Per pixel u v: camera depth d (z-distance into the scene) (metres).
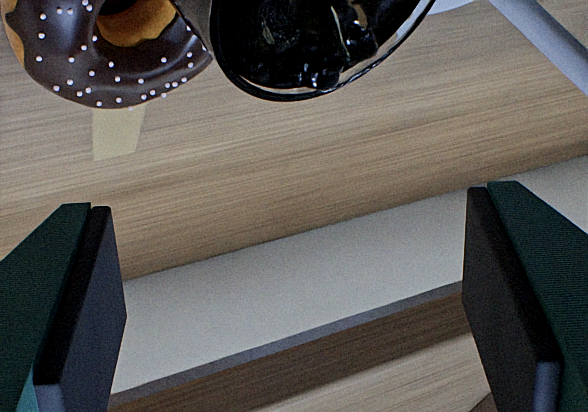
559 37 0.475
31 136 0.479
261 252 0.643
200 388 0.478
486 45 0.608
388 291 0.645
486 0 0.576
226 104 0.531
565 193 0.747
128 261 0.589
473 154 0.695
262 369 0.493
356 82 0.572
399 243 0.675
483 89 0.642
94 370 0.092
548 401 0.079
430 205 0.706
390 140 0.632
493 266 0.092
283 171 0.600
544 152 0.743
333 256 0.654
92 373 0.091
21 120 0.469
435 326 0.535
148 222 0.572
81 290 0.089
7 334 0.082
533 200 0.099
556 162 0.765
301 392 0.489
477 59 0.614
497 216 0.097
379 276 0.652
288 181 0.610
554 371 0.077
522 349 0.082
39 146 0.487
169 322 0.591
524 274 0.088
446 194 0.717
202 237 0.608
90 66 0.410
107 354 0.099
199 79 0.507
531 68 0.651
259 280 0.627
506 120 0.683
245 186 0.592
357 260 0.657
